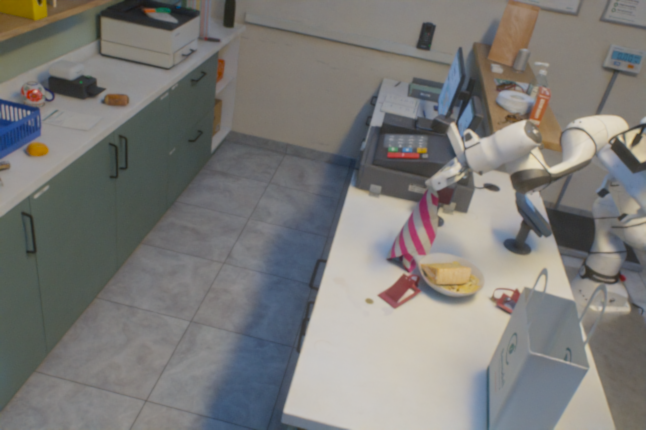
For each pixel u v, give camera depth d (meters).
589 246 3.861
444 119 1.573
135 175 2.785
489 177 2.470
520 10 3.298
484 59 3.441
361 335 1.512
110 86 2.718
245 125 4.434
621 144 0.999
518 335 1.266
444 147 2.209
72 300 2.439
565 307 1.339
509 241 2.029
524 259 1.955
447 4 3.740
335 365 1.407
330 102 4.216
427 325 1.587
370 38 3.894
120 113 2.483
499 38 3.384
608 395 1.730
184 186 3.575
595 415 1.402
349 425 1.263
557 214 4.185
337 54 4.032
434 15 3.788
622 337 1.979
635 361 1.882
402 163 2.115
